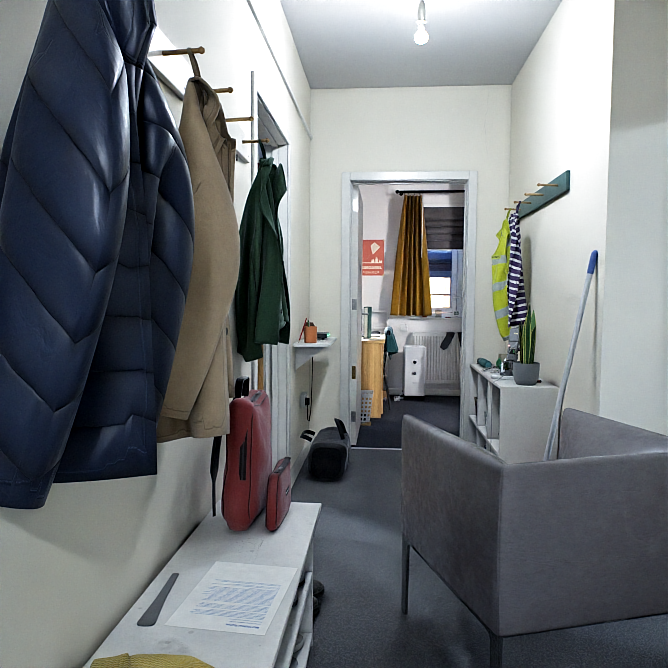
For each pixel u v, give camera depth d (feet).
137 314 2.860
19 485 2.300
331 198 14.251
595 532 4.962
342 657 6.157
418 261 22.380
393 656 6.180
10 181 2.367
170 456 5.053
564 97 9.663
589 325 8.358
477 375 13.018
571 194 9.237
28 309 2.293
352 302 14.778
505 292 12.268
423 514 6.252
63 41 2.409
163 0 4.764
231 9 6.852
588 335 8.394
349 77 13.358
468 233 13.983
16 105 2.667
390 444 15.196
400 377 23.138
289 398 11.203
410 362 21.335
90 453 2.770
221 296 4.471
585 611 5.004
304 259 13.444
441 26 10.830
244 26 7.489
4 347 2.312
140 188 2.904
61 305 2.259
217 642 3.749
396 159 14.066
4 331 2.316
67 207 2.239
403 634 6.587
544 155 10.830
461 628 6.716
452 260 23.197
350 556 8.572
